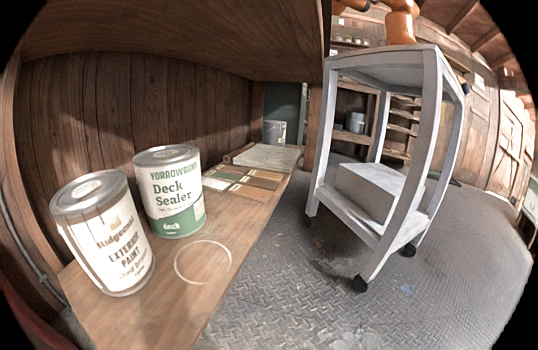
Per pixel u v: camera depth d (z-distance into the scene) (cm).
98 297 18.0
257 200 57.6
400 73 37.7
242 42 42.0
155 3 14.5
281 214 85.5
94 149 35.8
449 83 19.7
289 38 37.2
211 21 26.7
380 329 29.9
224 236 41.1
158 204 33.6
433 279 39.8
